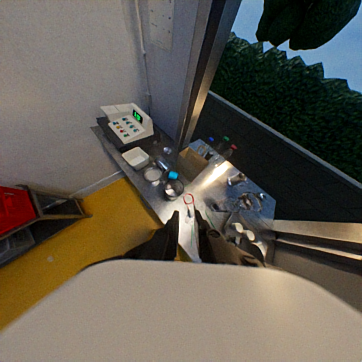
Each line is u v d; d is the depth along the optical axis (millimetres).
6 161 557
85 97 596
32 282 784
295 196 1396
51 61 437
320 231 435
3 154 531
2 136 488
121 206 1254
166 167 575
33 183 731
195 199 589
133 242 1087
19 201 645
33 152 610
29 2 332
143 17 440
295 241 507
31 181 713
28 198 665
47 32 387
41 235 839
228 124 1510
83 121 674
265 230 595
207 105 1580
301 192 1315
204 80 418
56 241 941
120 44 541
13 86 417
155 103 749
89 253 954
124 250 1031
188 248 442
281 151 1221
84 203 1169
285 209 1621
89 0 399
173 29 383
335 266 361
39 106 501
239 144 1564
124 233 1110
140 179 569
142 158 652
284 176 1355
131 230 1142
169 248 60
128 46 568
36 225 865
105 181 1278
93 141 818
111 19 465
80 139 740
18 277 780
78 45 455
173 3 335
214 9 276
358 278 311
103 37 486
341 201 1082
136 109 589
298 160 1151
